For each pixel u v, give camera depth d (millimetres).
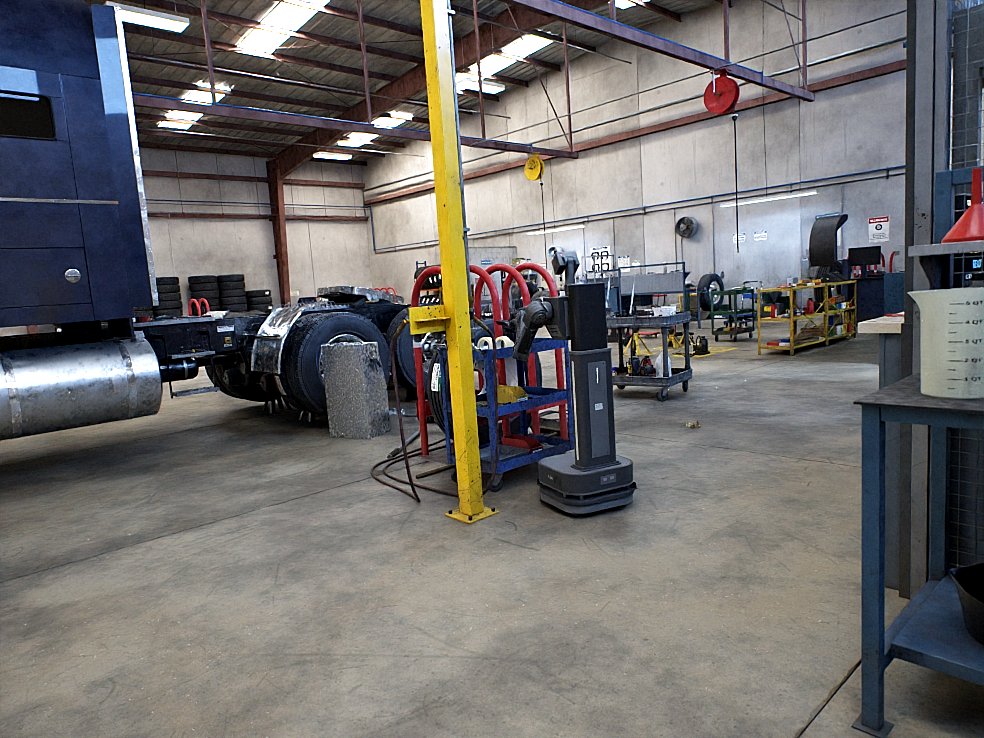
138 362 5266
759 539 3096
